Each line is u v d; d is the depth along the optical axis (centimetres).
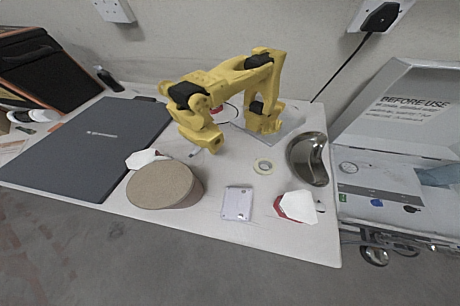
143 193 20.8
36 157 37.8
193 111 16.3
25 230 87.9
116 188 34.0
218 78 15.9
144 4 38.5
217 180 34.9
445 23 30.8
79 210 94.7
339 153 57.3
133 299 69.4
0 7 47.1
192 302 68.6
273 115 39.3
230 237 27.7
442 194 46.9
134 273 75.2
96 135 42.2
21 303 69.0
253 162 37.9
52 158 37.5
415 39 34.1
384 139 55.8
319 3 31.9
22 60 36.0
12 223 90.4
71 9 43.3
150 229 87.5
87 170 35.2
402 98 42.6
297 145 40.8
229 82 16.9
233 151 40.2
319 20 34.4
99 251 81.1
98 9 39.2
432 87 38.8
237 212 28.8
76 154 38.2
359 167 53.3
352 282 72.2
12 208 96.0
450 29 31.5
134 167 30.9
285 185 33.9
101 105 51.0
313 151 38.7
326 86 45.7
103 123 45.3
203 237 84.6
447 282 71.8
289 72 47.7
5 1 45.0
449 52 35.0
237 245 82.1
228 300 68.9
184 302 68.6
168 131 45.2
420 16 30.6
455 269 74.7
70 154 38.2
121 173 34.6
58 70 45.5
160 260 78.4
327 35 36.7
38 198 99.8
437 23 31.1
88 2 40.7
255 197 32.3
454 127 46.7
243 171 36.3
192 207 31.2
